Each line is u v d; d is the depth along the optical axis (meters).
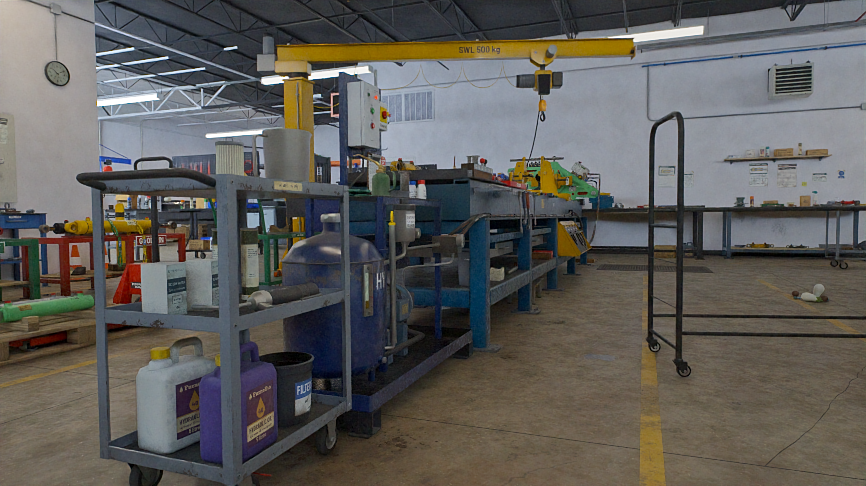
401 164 3.454
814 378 2.559
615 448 1.806
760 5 9.688
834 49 9.612
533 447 1.819
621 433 1.930
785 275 6.896
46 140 6.841
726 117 10.258
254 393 1.440
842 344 3.222
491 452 1.783
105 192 1.421
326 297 1.684
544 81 7.513
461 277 3.350
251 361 1.541
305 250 2.038
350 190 2.553
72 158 7.153
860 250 7.494
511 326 3.828
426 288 3.283
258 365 1.500
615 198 11.026
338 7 9.689
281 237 5.056
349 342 1.813
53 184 6.926
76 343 3.291
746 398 2.288
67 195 7.095
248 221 13.664
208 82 14.725
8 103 6.429
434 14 10.030
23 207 6.593
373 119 2.848
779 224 10.020
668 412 2.132
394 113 12.710
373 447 1.829
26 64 6.613
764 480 1.581
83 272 5.537
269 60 7.786
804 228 9.882
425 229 3.246
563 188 8.639
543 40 7.689
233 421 1.302
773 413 2.113
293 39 11.261
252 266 1.797
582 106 11.184
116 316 1.425
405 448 1.819
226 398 1.301
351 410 1.931
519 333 3.596
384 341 2.191
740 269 7.700
